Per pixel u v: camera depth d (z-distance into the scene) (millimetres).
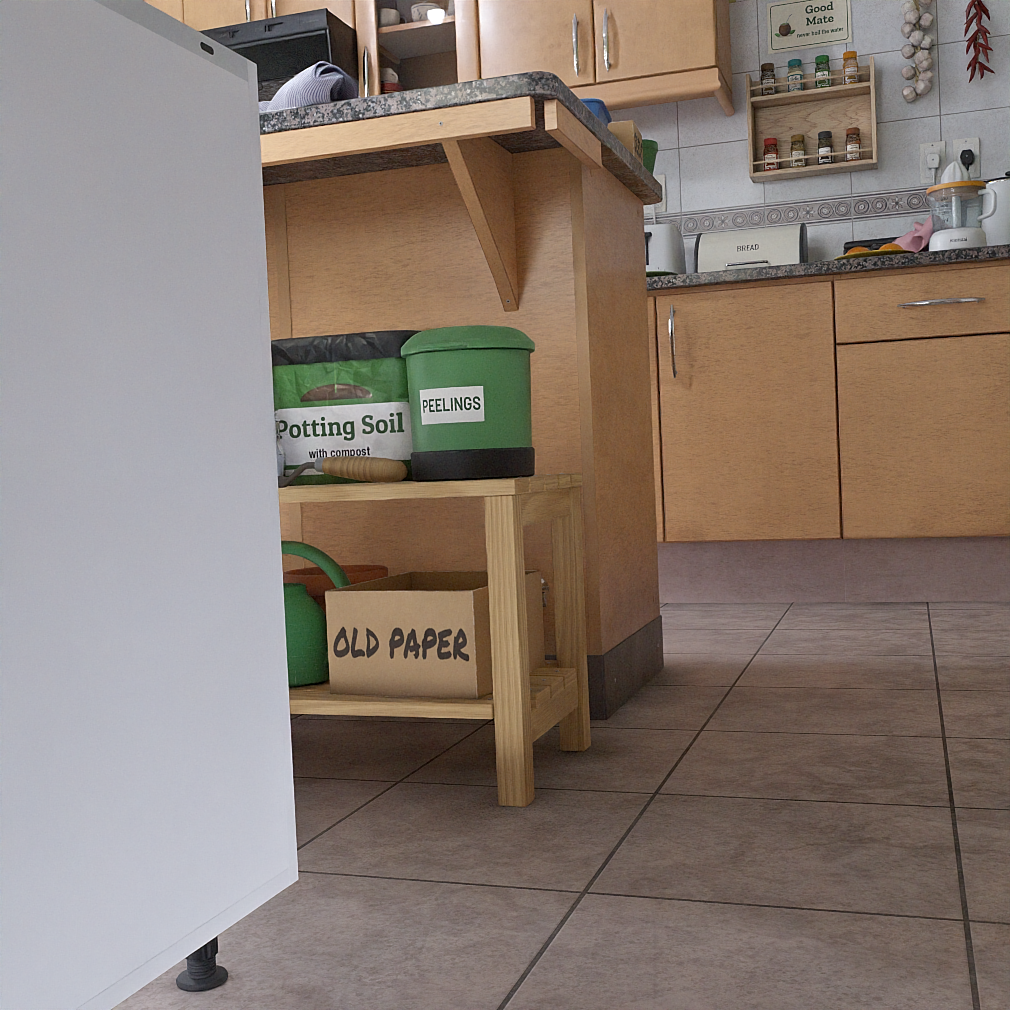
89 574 752
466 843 1268
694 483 3129
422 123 1595
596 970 940
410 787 1498
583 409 1819
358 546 1950
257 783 930
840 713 1804
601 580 1840
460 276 1872
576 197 1807
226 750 891
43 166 724
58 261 734
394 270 1907
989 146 3395
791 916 1030
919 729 1681
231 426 911
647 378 2215
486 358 1434
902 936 978
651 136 3697
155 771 809
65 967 720
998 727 1671
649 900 1082
